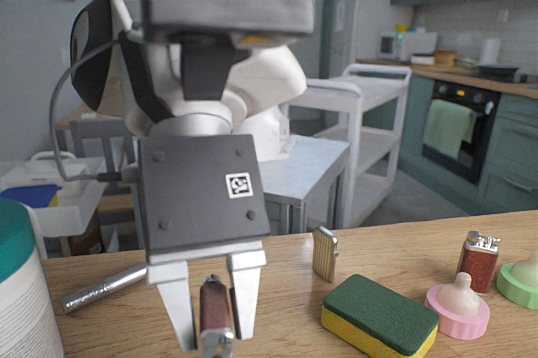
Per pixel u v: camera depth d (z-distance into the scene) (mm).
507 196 2190
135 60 241
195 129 243
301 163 813
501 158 2203
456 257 498
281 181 716
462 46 3252
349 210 2005
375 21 3809
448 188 2774
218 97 219
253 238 235
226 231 227
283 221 675
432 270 470
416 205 2738
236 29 144
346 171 975
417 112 2988
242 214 233
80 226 1009
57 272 458
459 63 3094
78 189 1227
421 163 2970
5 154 1461
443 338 367
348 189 1960
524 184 2063
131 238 2268
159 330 372
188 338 225
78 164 1308
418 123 2985
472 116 2363
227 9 140
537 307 404
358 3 3707
